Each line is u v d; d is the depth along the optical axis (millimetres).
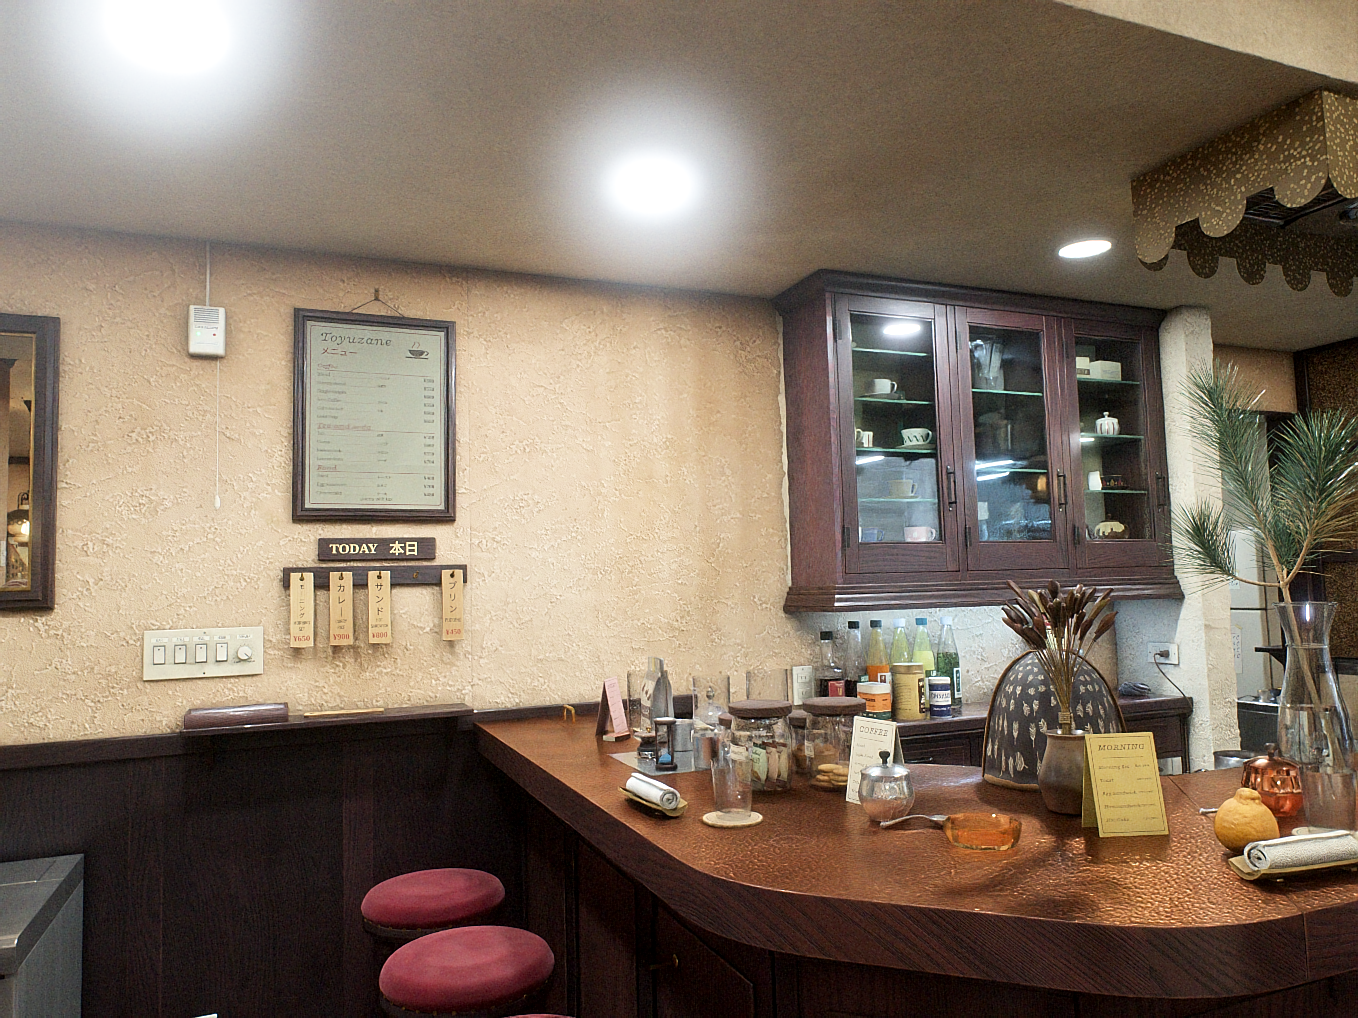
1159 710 3137
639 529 2813
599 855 1975
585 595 2735
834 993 1235
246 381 2433
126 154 1938
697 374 2925
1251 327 3565
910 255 2670
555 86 1721
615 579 2774
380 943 2442
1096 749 1303
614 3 1482
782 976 1252
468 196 2190
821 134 1934
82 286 2309
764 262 2695
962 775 1694
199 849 2303
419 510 2553
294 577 2411
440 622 2570
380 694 2497
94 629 2262
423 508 2563
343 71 1653
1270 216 2335
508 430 2688
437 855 2513
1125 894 1042
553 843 2298
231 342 2426
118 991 2217
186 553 2349
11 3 1441
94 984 2200
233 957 2312
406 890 2179
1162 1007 1178
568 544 2729
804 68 1684
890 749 1463
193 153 1942
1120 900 1023
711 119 1859
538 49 1602
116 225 2303
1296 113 1838
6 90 1684
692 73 1690
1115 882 1083
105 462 2298
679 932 1562
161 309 2371
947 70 1703
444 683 2561
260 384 2445
